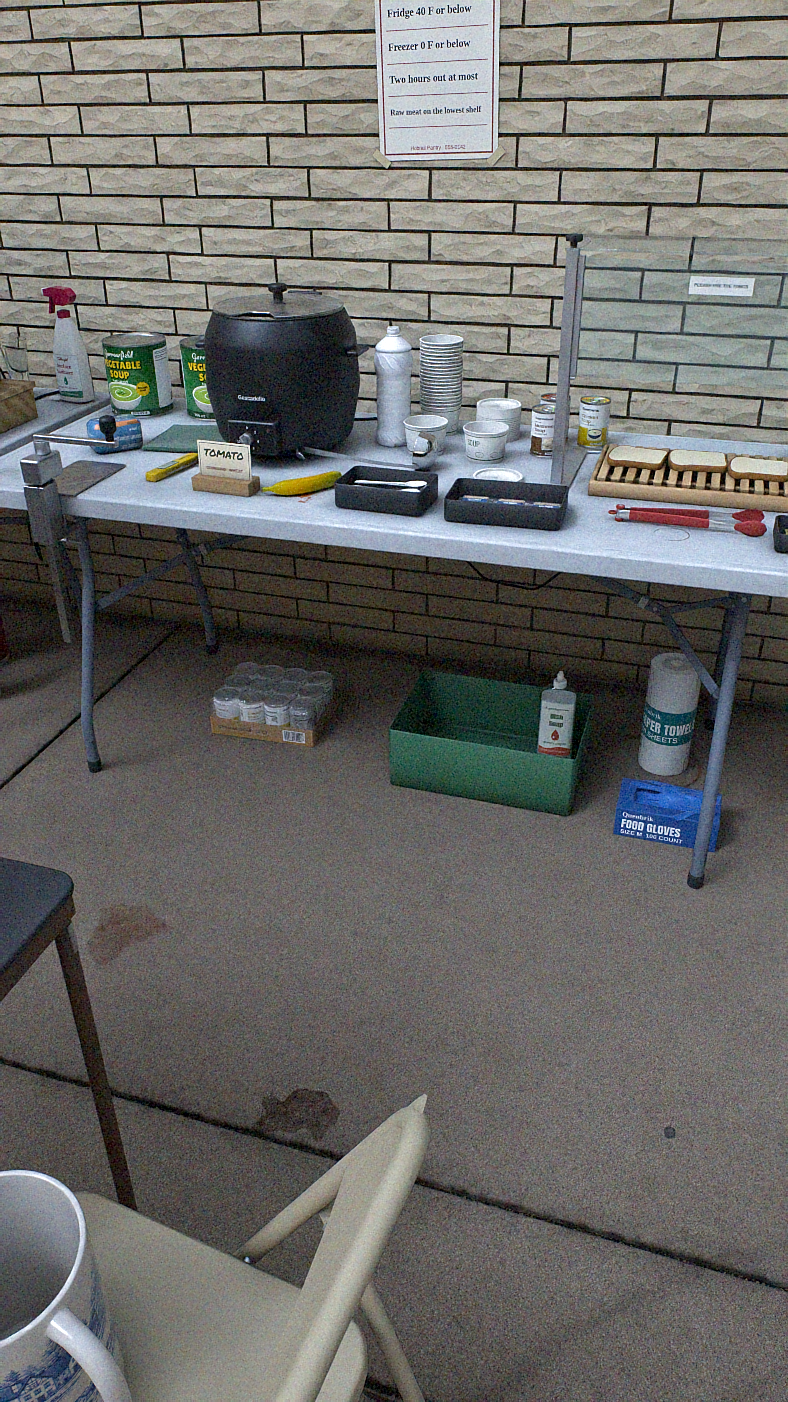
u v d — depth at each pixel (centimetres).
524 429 243.9
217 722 264.0
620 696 280.1
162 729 268.1
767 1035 179.2
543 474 215.0
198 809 237.9
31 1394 77.9
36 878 110.1
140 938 201.6
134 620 324.2
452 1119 165.3
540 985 189.9
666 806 226.5
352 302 256.7
